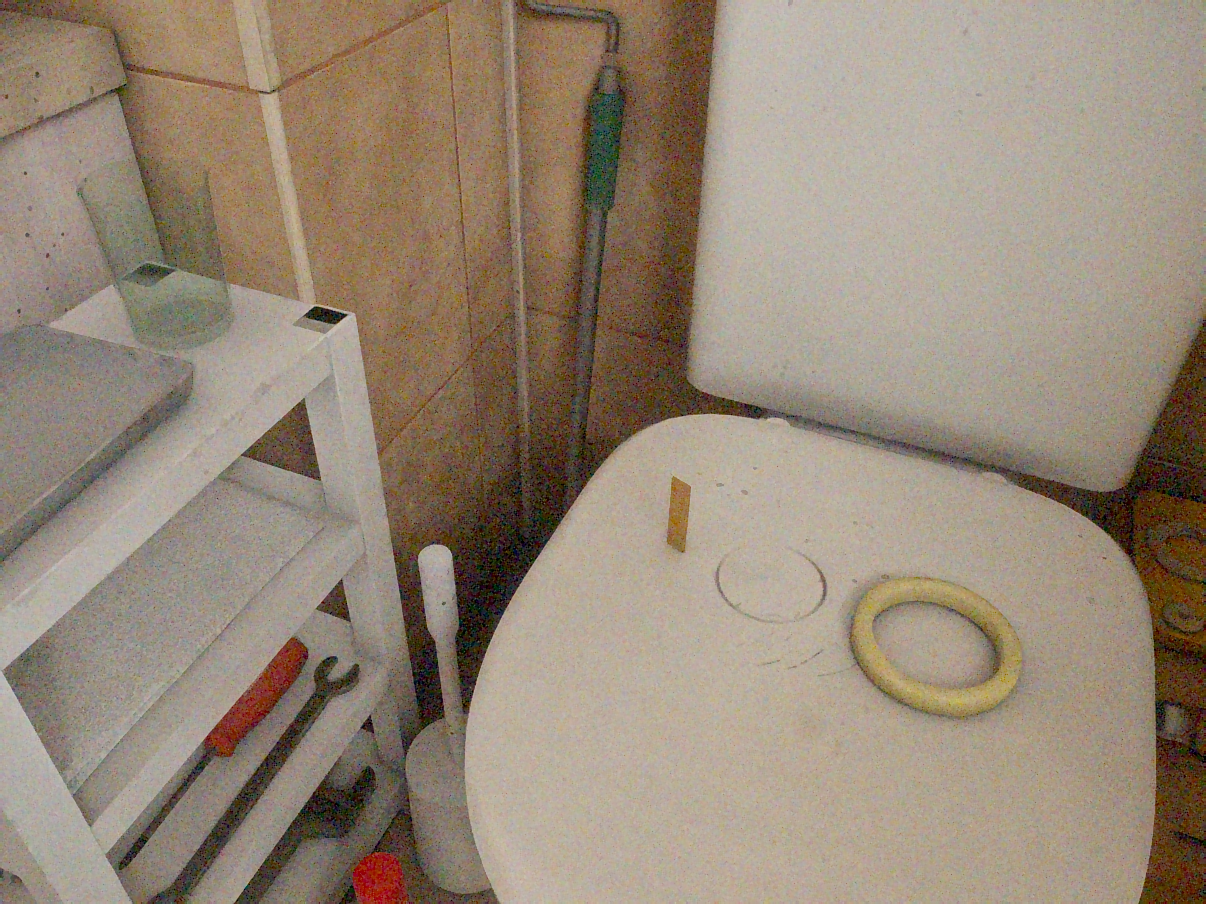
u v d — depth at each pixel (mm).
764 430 726
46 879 520
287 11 624
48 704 589
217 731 744
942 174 647
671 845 477
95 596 656
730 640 573
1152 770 522
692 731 525
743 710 536
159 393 571
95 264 693
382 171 766
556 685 549
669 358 1029
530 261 1028
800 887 461
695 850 475
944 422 752
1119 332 661
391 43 734
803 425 806
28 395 568
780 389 794
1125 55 568
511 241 1010
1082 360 682
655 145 898
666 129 885
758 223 718
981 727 530
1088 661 567
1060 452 729
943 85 616
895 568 618
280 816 729
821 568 617
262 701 769
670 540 629
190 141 677
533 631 580
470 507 1090
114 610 647
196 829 713
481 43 854
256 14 597
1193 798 663
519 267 1025
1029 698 545
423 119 801
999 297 680
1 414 554
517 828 485
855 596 600
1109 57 572
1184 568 817
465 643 1141
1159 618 780
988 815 491
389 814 914
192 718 600
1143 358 665
